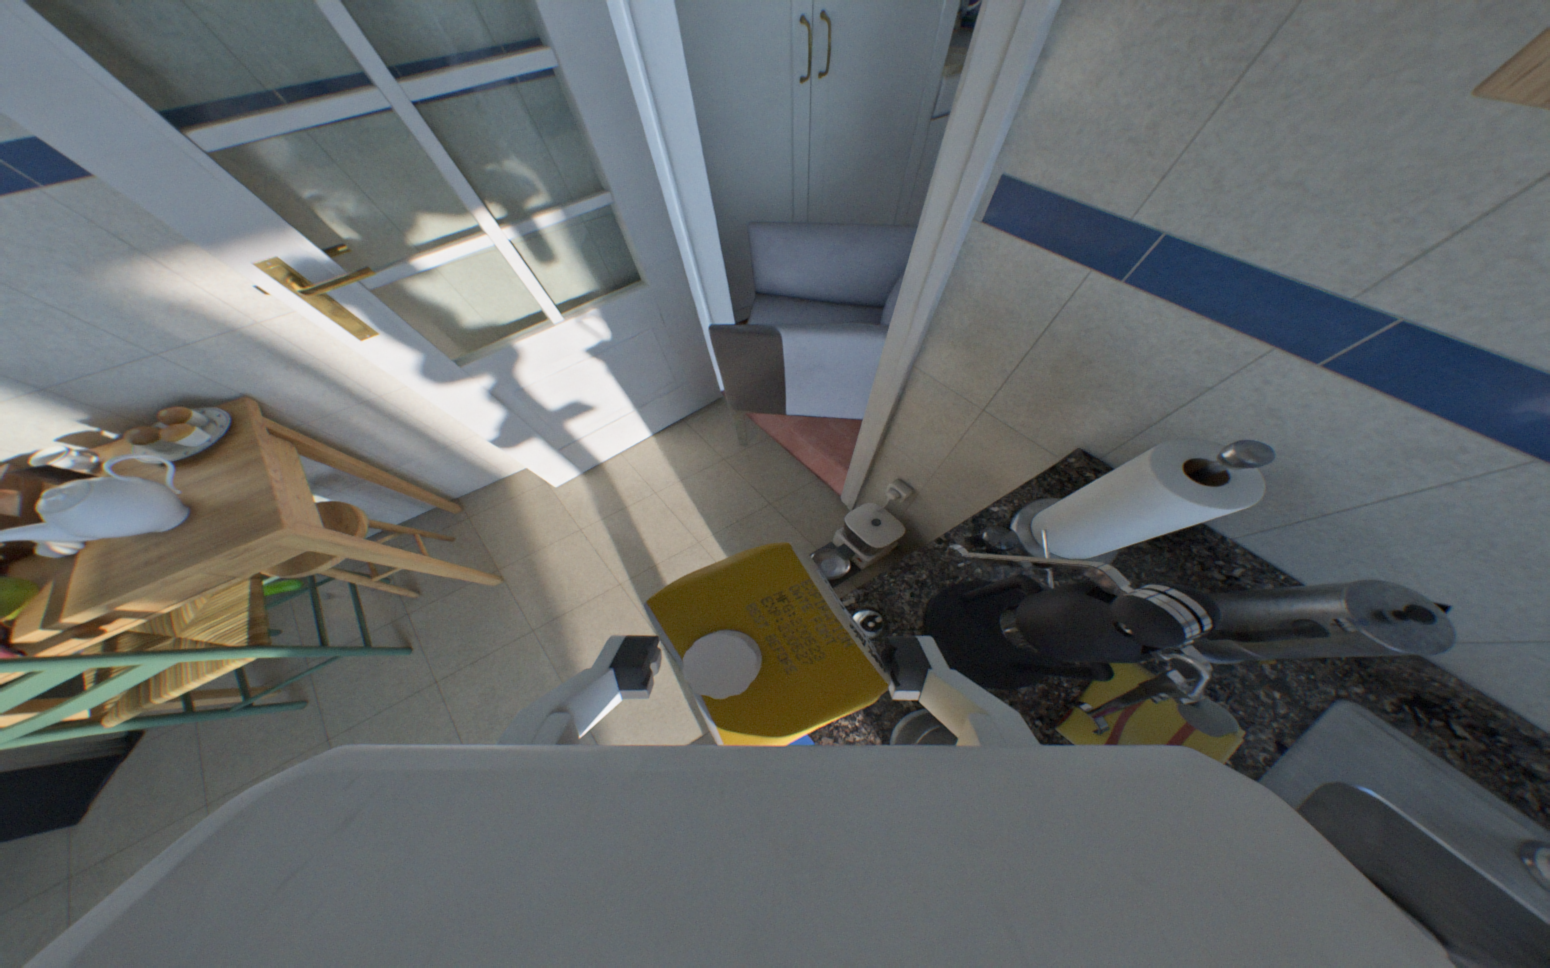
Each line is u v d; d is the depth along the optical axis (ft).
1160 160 1.211
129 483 2.525
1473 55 0.802
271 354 3.270
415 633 4.677
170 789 3.990
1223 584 1.858
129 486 2.511
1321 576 1.632
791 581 0.437
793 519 5.256
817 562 4.887
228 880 0.214
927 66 5.299
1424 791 1.459
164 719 3.349
